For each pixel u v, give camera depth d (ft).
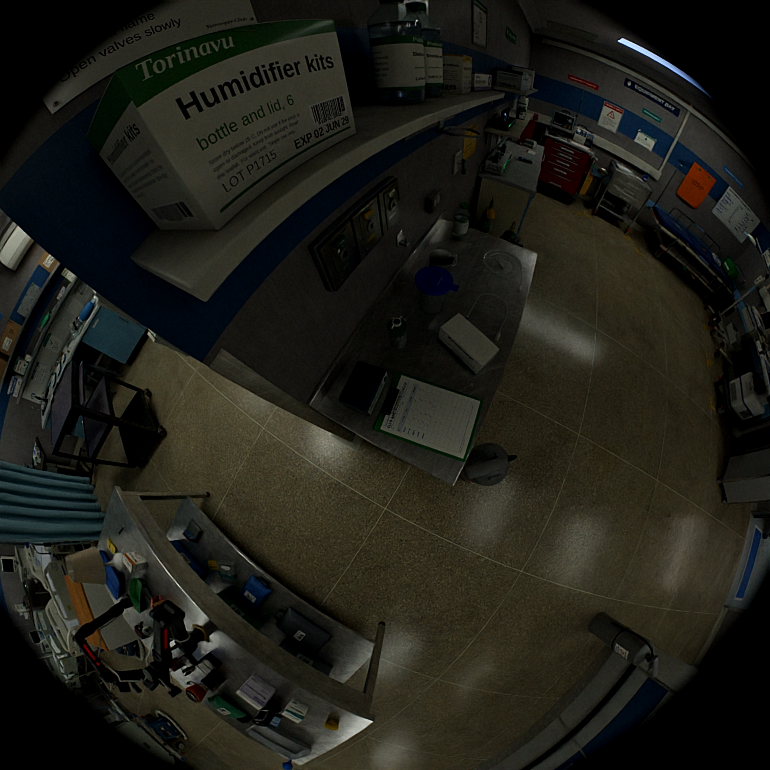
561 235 7.227
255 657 1.717
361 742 2.013
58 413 3.060
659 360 4.962
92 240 0.437
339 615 4.055
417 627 3.768
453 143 2.587
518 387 5.467
